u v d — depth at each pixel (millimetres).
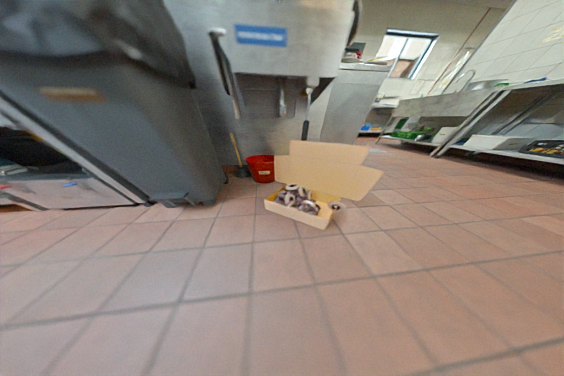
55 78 286
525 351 281
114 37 251
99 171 521
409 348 283
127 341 288
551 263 454
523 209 731
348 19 396
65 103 320
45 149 849
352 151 492
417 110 1816
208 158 661
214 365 261
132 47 273
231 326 310
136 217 643
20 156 864
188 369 257
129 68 298
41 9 210
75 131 370
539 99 1295
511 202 793
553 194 884
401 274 418
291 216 633
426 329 309
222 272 418
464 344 288
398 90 3134
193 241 522
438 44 2589
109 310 334
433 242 528
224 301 352
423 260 461
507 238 550
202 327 308
